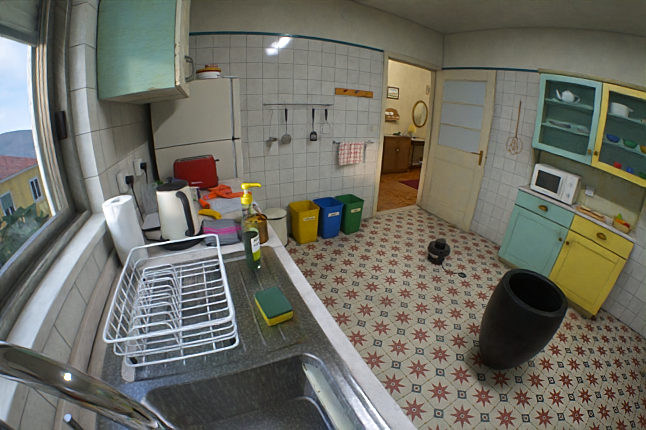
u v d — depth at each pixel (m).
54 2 0.289
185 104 1.360
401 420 0.332
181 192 0.735
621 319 1.210
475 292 1.901
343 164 2.682
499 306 1.070
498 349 1.051
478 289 1.934
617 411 0.582
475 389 1.101
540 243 1.828
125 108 0.915
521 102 2.012
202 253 0.794
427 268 2.252
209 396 0.409
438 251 2.232
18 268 0.289
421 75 5.162
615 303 1.295
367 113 2.650
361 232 2.905
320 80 2.273
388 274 2.177
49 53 0.357
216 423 0.435
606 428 0.538
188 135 1.450
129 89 0.647
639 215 1.036
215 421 0.438
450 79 2.636
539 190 1.793
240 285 0.665
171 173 1.492
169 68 0.685
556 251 1.671
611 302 1.338
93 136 0.593
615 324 1.208
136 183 1.082
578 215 1.444
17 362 0.058
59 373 0.076
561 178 1.568
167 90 0.782
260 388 0.461
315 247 2.582
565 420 0.729
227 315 0.559
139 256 0.687
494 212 2.641
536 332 0.878
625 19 0.585
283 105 2.230
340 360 0.453
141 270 0.672
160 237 0.833
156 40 0.617
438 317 1.675
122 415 0.097
